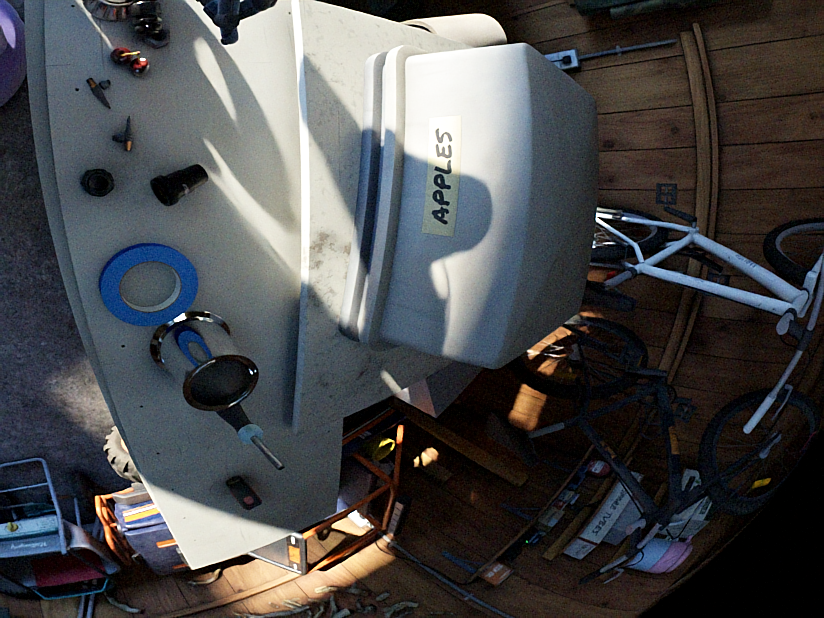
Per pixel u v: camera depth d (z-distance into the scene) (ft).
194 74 1.662
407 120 1.609
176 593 2.347
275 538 1.680
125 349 1.457
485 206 1.220
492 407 5.296
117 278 1.418
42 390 4.116
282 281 1.778
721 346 1.640
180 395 1.532
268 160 1.781
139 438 1.427
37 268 4.312
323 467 1.857
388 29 1.936
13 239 4.227
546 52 4.499
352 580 2.305
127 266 1.438
